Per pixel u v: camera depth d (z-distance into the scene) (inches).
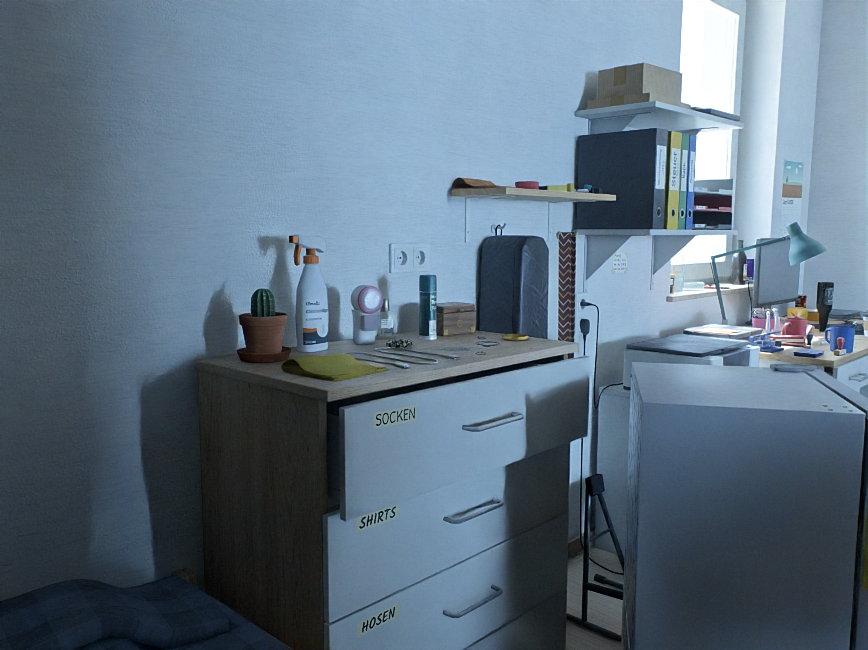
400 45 78.04
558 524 74.70
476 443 61.14
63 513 57.59
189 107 61.98
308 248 67.05
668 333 127.44
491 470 66.11
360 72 74.55
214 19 62.91
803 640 58.94
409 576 59.66
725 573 59.52
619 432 108.80
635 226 97.24
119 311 59.27
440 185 84.18
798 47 157.97
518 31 91.64
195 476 65.35
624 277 115.24
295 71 69.07
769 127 154.72
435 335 75.88
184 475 64.59
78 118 55.84
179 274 62.61
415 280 82.66
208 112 63.22
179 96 61.28
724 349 104.30
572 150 102.18
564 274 100.78
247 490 59.75
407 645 60.20
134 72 58.51
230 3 63.83
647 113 98.18
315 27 70.24
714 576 59.73
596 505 112.61
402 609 59.41
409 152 80.30
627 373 107.77
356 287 71.37
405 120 79.47
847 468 56.74
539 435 67.51
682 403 58.91
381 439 53.37
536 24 94.06
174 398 63.28
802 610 58.68
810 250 123.96
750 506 58.51
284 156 69.00
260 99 66.69
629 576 70.74
